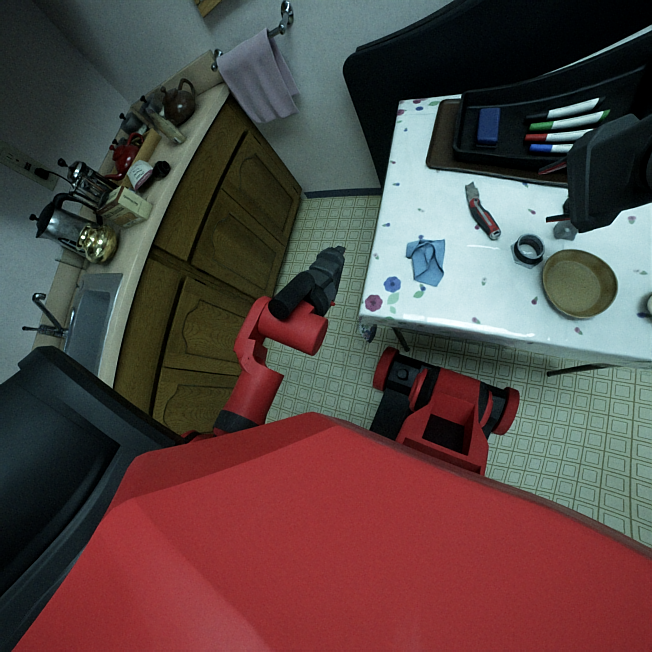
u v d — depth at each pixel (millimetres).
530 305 453
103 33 764
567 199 430
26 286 799
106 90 900
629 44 420
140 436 105
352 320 1381
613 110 437
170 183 755
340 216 1534
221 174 969
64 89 810
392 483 58
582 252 404
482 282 499
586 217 259
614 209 233
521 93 496
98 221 830
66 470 90
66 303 930
